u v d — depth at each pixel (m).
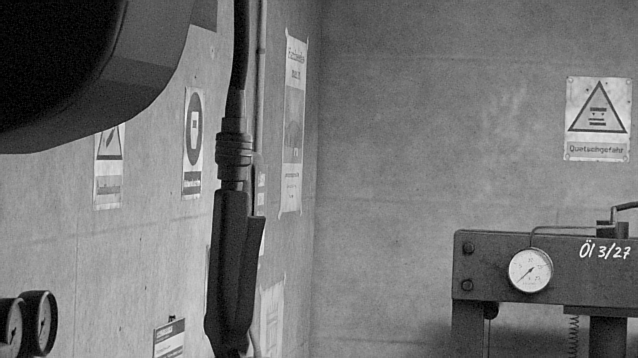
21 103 1.070
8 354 1.388
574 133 4.200
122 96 1.161
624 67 4.179
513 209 4.228
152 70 1.185
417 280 4.269
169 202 2.727
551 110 4.209
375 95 4.277
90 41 1.062
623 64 4.180
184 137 2.806
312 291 4.311
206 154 2.989
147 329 2.617
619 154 4.183
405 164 4.268
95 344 2.328
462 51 4.241
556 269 3.778
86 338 2.283
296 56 3.908
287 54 3.782
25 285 2.015
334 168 4.297
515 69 4.221
